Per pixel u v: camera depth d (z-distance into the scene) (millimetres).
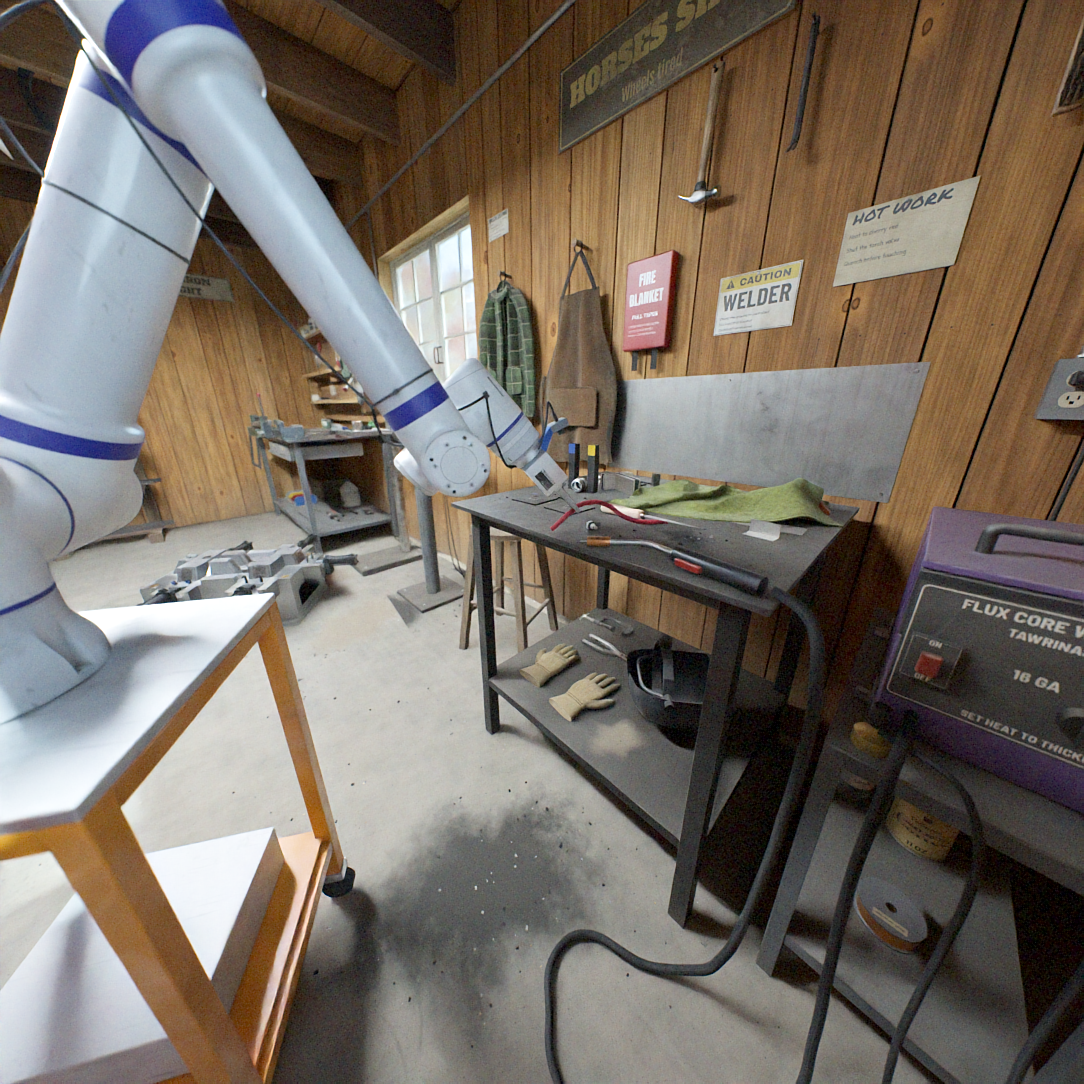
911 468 960
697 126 1128
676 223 1229
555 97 1438
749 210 1082
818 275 1006
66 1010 531
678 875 816
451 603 2244
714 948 815
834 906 764
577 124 1385
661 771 941
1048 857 445
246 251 3636
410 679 1625
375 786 1170
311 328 3648
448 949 817
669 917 865
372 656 1777
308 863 785
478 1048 692
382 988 765
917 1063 671
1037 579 472
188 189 484
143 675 469
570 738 1037
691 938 831
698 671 1144
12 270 2794
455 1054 686
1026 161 744
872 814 527
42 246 436
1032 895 897
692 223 1196
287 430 2678
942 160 817
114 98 367
